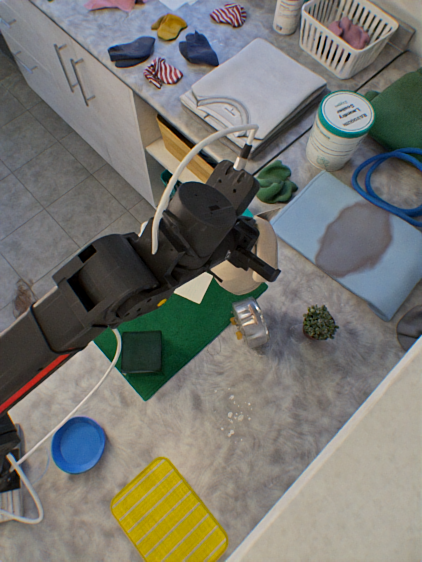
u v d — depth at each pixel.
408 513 0.238
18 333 0.352
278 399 0.794
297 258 0.906
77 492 0.730
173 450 0.758
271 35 1.166
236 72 1.051
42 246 1.891
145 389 0.796
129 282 0.334
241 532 0.710
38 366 0.346
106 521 0.714
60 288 0.345
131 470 0.744
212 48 1.144
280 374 0.812
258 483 0.739
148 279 0.344
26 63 1.836
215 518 0.718
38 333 0.344
